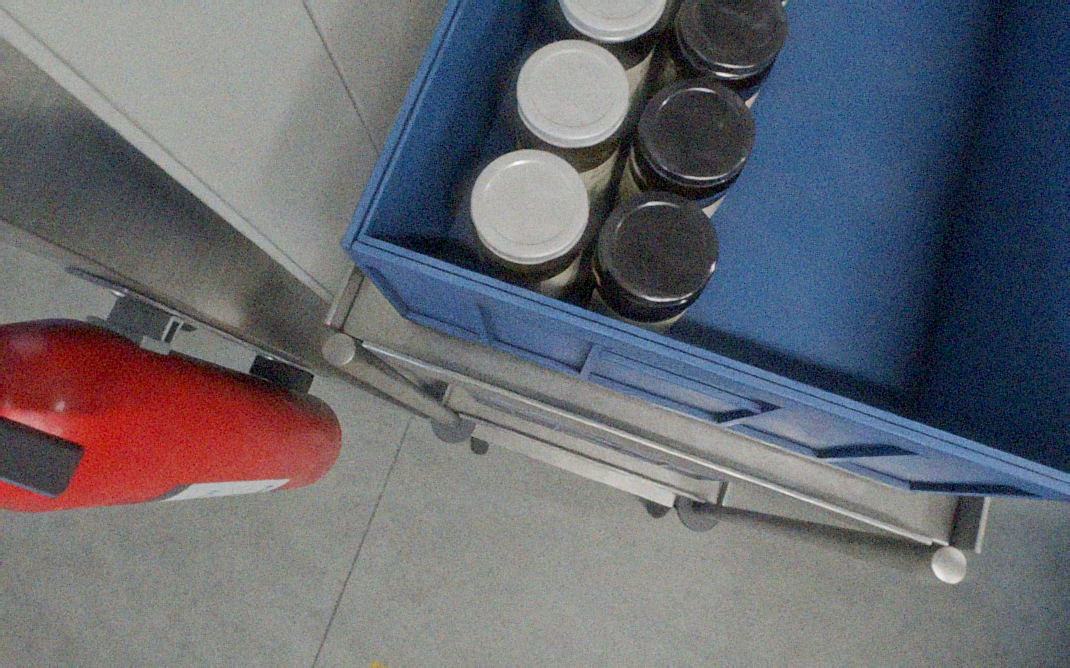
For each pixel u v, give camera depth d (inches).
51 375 12.35
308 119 16.58
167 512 48.66
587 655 46.52
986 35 21.13
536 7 20.69
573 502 48.82
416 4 20.59
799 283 19.30
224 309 15.41
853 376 18.70
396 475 49.25
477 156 19.81
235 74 13.20
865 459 15.34
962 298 17.90
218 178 13.82
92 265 11.42
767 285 19.29
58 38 9.18
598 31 15.13
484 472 49.29
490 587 47.52
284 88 15.07
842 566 47.82
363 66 18.52
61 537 48.27
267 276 16.86
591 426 17.86
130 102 10.83
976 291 17.35
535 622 47.00
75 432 12.53
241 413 18.65
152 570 47.77
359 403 50.42
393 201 14.03
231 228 14.56
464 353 19.24
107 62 10.11
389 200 13.78
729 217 19.75
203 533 48.33
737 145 14.39
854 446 15.49
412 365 18.70
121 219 11.25
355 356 18.38
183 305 13.81
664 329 16.66
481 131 19.26
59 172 9.71
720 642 46.70
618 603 47.28
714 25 15.03
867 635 46.79
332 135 18.13
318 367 22.43
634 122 20.44
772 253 19.50
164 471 15.44
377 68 19.44
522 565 47.85
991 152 18.97
